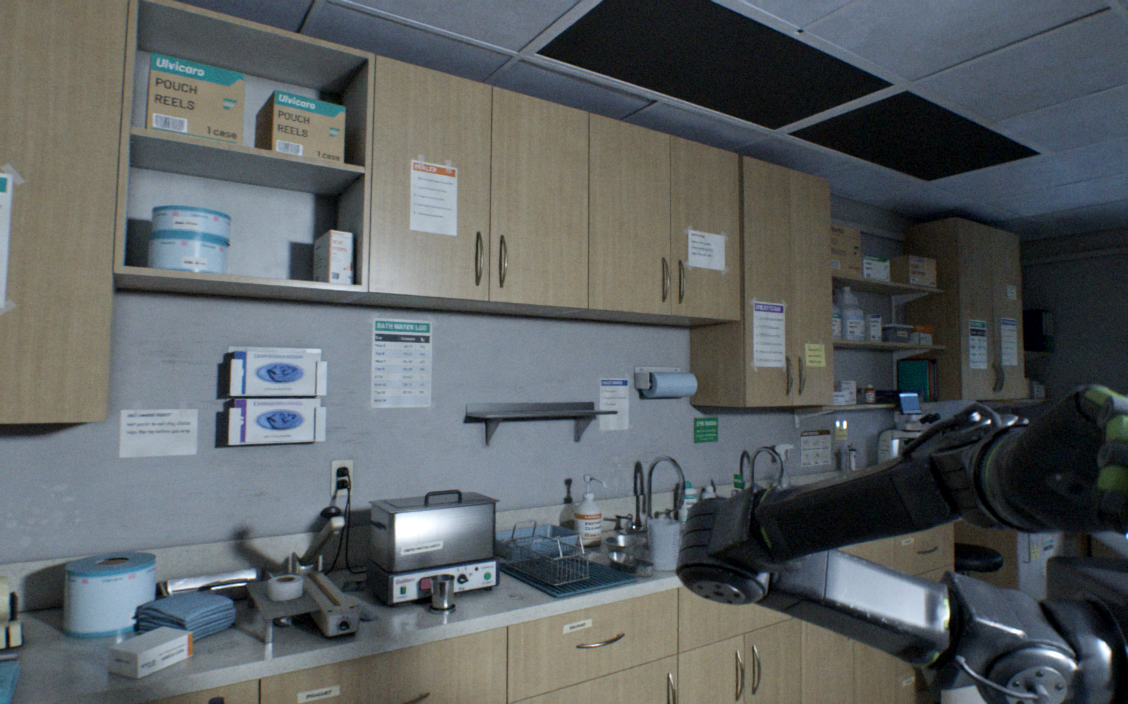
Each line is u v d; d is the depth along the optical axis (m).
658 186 2.526
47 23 1.509
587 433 2.691
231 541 1.947
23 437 1.705
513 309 2.345
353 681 1.541
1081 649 0.620
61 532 1.739
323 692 1.503
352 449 2.174
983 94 2.377
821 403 3.011
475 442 2.418
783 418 3.359
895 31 1.963
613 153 2.414
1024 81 2.266
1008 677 0.628
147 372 1.867
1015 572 3.434
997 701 0.641
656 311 2.490
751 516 0.598
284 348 2.070
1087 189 3.531
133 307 1.856
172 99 1.679
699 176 2.650
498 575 1.921
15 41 1.474
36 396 1.469
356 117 2.015
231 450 1.977
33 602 1.682
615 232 2.401
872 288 3.651
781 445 3.216
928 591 0.660
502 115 2.167
